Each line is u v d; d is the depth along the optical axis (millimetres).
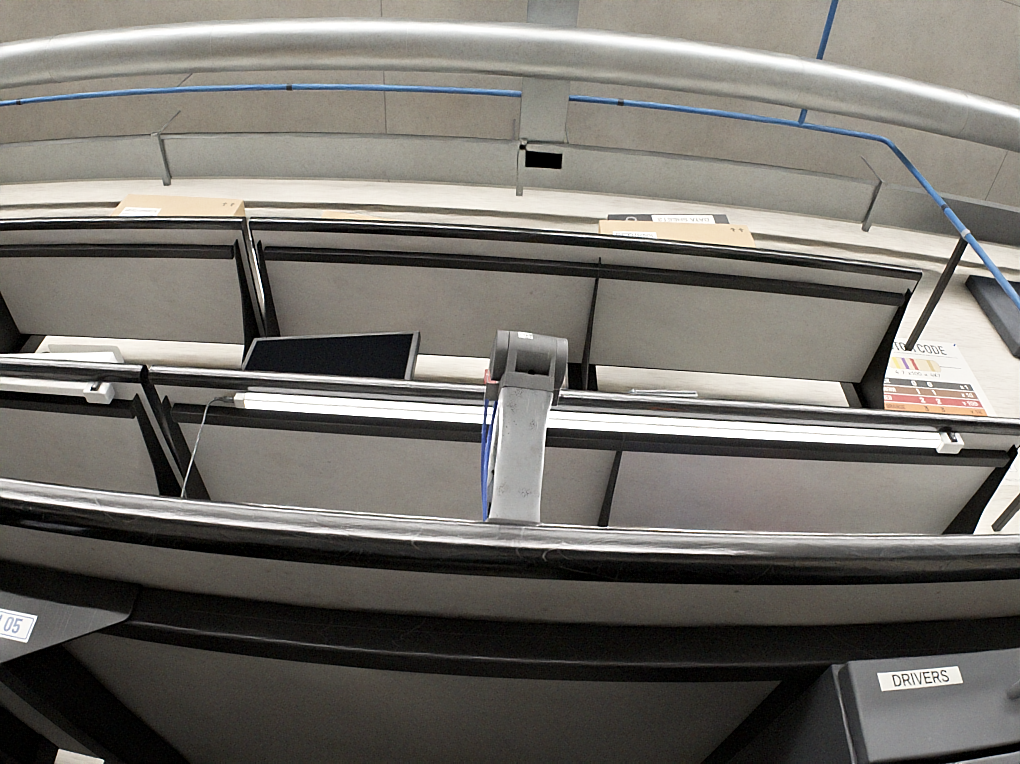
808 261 1445
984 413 1860
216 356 1833
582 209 2494
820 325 1572
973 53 2056
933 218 2333
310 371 1287
